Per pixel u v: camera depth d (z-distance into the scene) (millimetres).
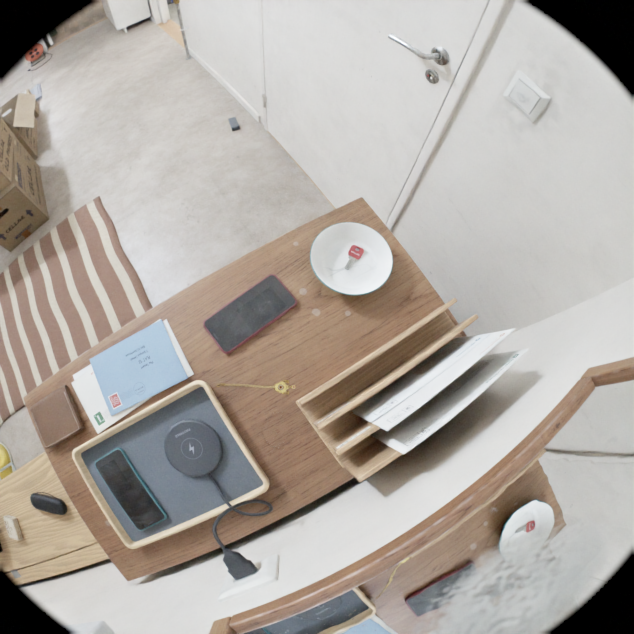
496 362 482
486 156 685
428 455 497
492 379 434
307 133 1365
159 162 1646
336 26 738
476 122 639
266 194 1614
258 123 1731
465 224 909
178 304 608
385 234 659
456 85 595
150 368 571
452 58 544
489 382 432
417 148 870
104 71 1892
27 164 1418
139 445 538
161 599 377
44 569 730
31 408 526
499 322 1007
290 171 1653
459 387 491
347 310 619
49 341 1387
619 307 428
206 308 608
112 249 1505
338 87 967
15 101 1428
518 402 446
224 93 1795
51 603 443
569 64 331
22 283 1446
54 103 1806
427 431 418
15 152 1256
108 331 1413
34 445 1265
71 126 1727
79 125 1727
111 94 1805
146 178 1619
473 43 465
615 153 374
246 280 624
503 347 872
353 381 579
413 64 650
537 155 552
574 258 614
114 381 561
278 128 1577
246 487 533
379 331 613
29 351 1367
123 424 526
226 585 348
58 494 822
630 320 352
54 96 1832
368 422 507
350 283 623
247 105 1703
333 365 596
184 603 340
